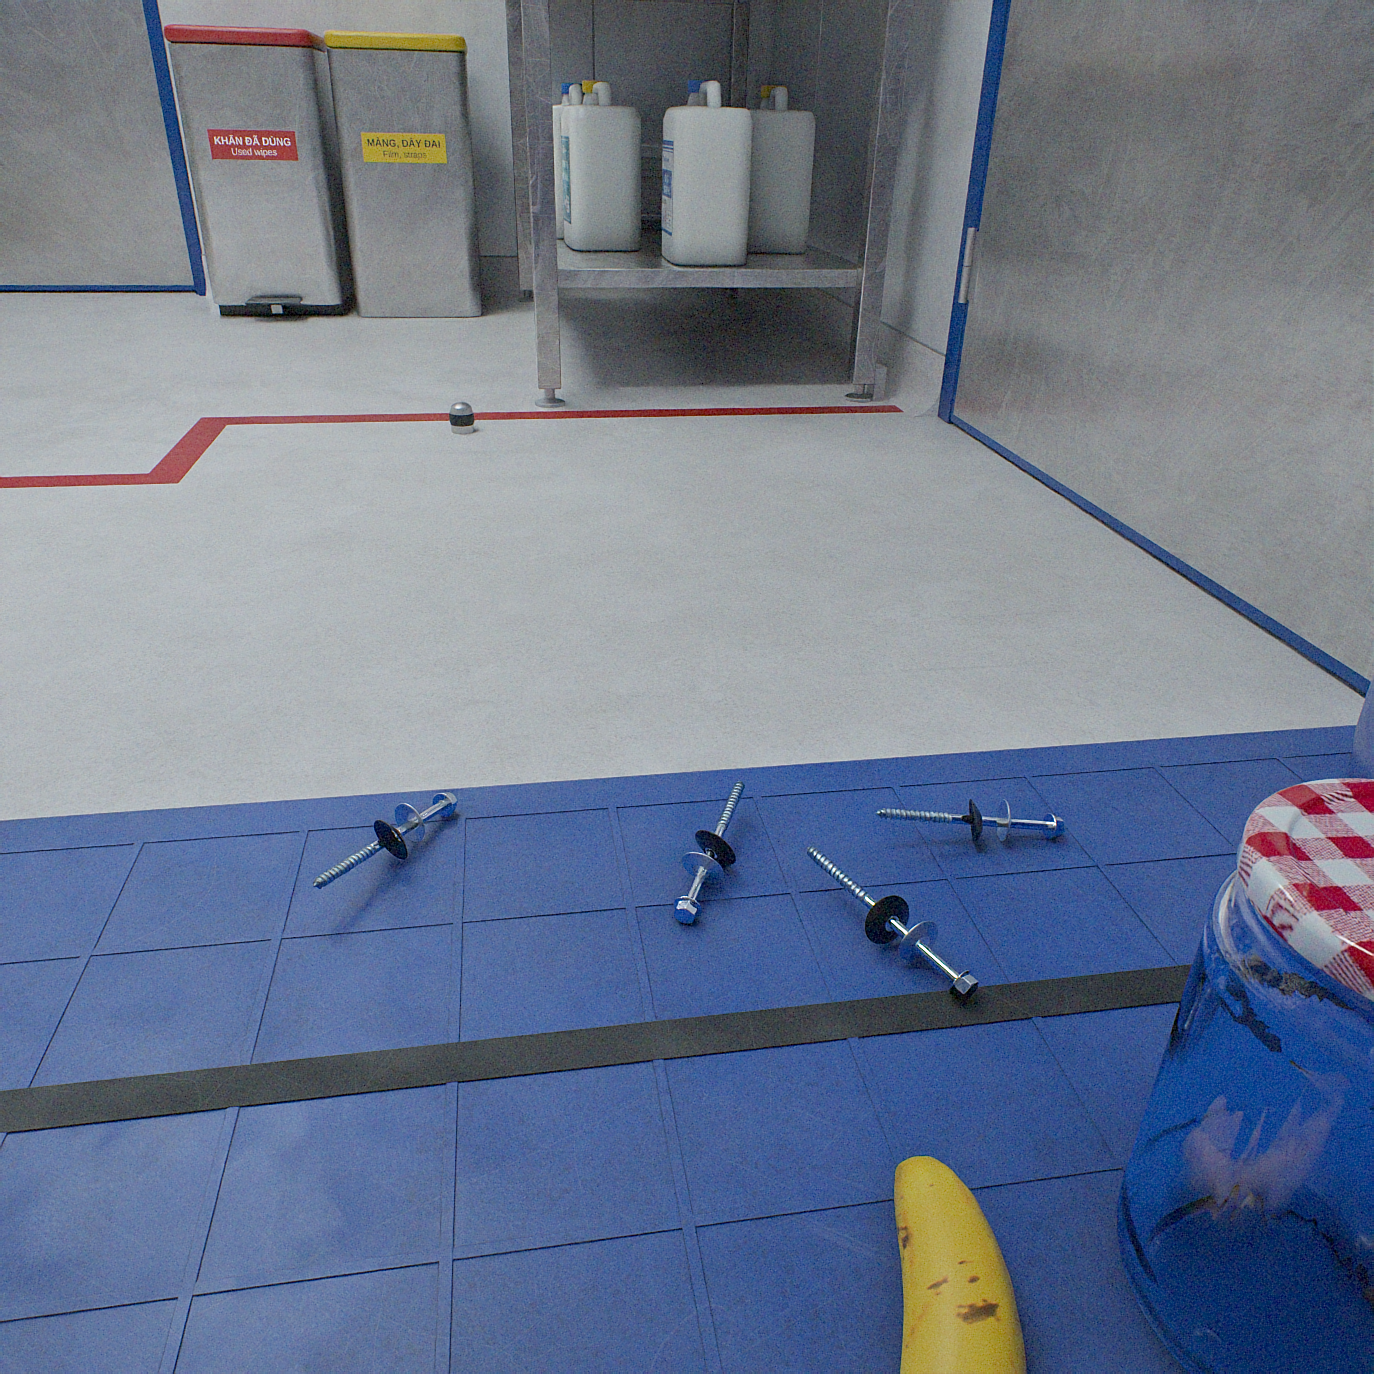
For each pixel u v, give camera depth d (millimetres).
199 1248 309
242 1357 283
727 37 2760
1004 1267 287
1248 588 1085
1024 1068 376
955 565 1217
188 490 1396
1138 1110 361
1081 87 1336
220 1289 299
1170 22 1156
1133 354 1259
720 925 439
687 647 1013
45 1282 300
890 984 411
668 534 1287
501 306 2797
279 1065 369
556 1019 391
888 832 499
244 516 1311
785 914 446
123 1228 315
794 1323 294
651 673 964
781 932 436
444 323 2551
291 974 409
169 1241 312
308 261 2512
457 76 2389
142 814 499
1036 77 1443
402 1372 281
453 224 2526
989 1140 349
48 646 985
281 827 493
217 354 2172
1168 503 1208
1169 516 1208
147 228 2795
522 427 1715
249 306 2582
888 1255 313
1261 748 575
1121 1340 292
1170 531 1208
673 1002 400
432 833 491
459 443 1623
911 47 1861
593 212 1974
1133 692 951
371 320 2566
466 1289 301
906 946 413
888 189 1762
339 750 836
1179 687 962
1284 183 1004
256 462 1513
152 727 861
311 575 1149
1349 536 950
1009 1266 310
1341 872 236
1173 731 891
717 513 1360
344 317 2595
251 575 1146
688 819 505
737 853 483
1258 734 589
